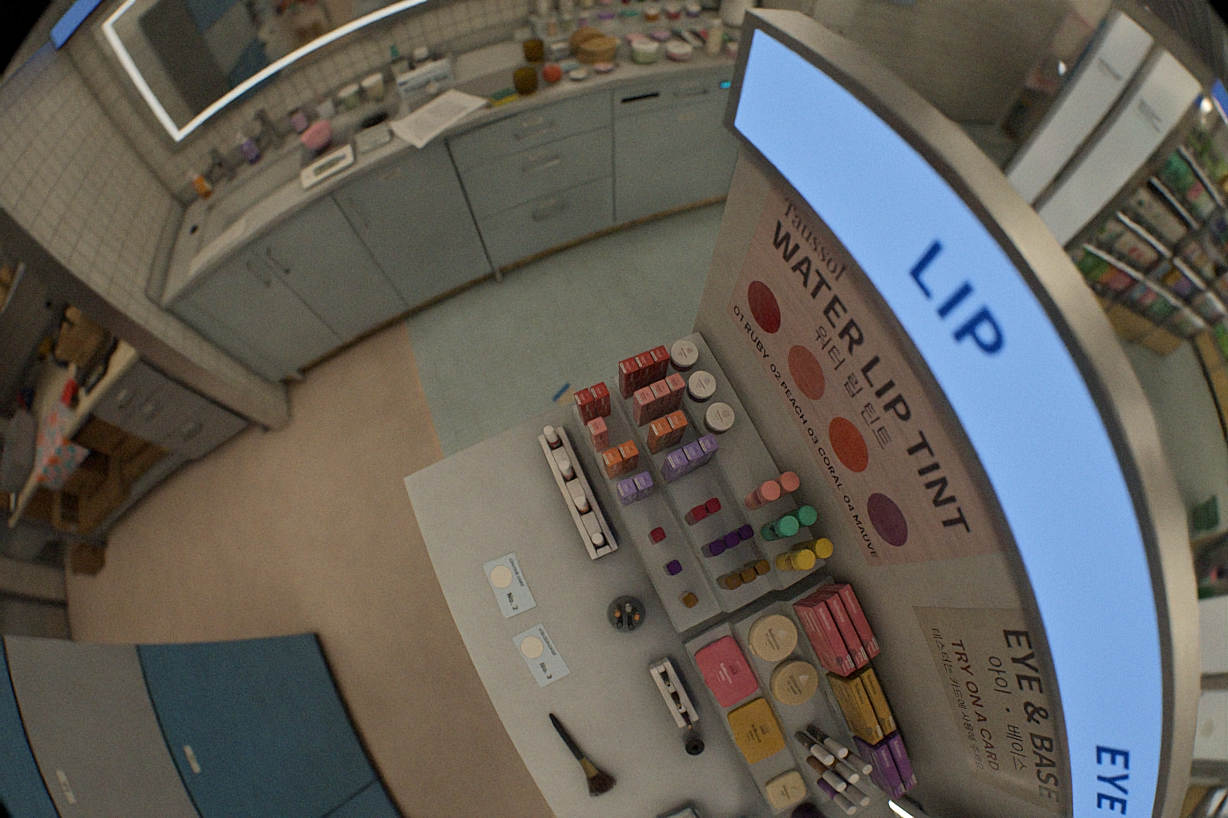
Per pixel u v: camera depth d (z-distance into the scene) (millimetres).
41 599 976
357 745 1255
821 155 271
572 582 733
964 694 367
